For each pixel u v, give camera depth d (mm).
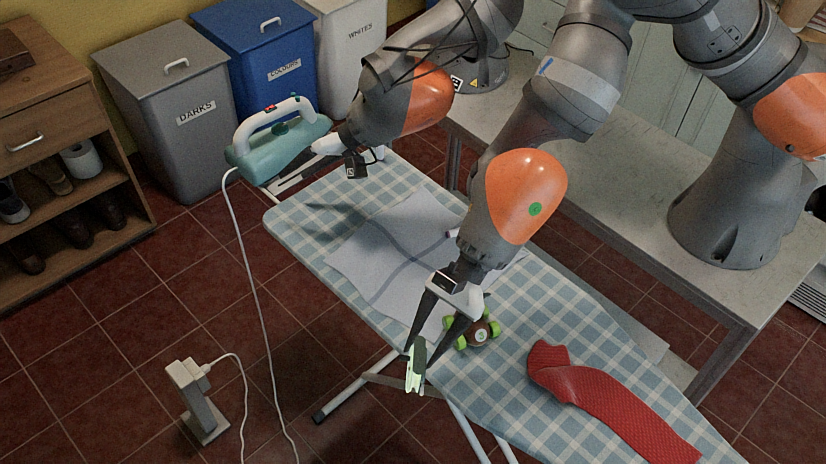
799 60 1018
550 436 1094
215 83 2317
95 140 2337
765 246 1327
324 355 2175
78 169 2196
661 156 1576
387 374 2136
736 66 1030
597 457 1073
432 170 2774
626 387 1156
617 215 1445
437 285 994
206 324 2241
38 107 1850
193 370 1795
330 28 2569
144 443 1966
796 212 1379
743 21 979
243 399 2065
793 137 1075
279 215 1401
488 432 2016
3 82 1854
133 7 2324
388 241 1361
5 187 2161
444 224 1397
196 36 2362
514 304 1267
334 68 2727
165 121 2261
